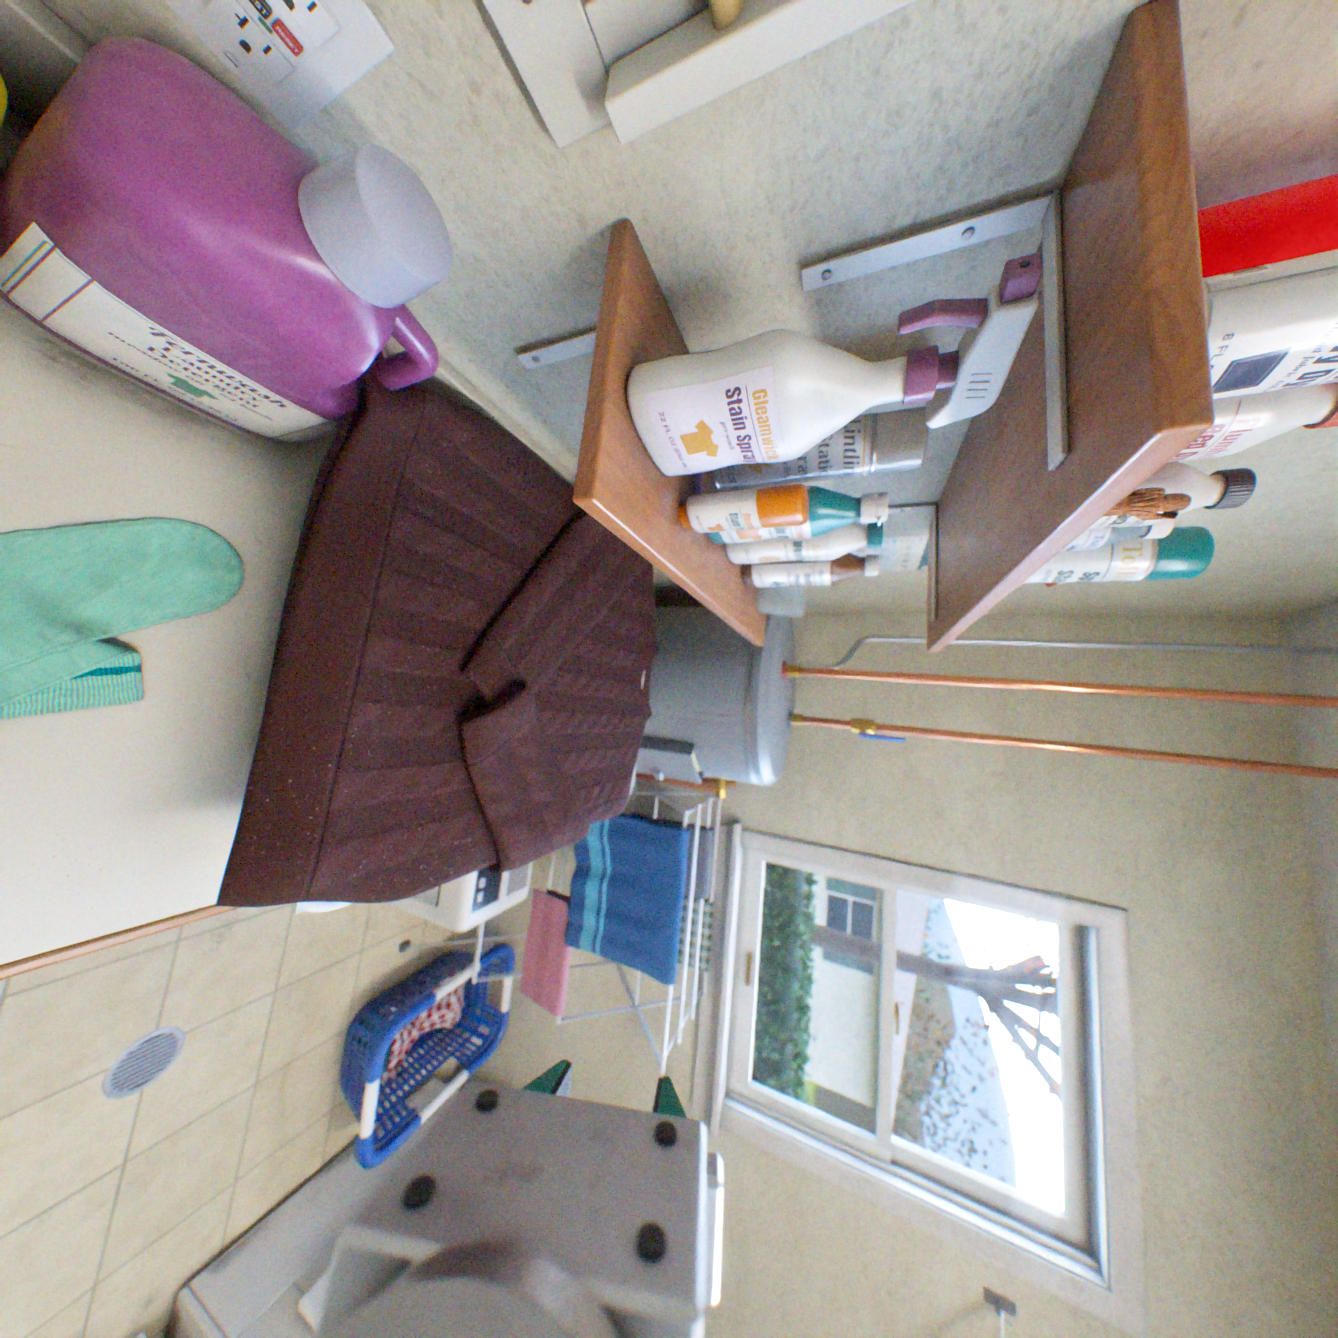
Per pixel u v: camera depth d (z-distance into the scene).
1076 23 0.225
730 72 0.220
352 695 0.384
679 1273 0.082
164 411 0.360
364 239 0.243
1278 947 0.998
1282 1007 0.981
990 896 1.205
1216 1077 1.001
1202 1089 1.006
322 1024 1.293
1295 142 0.260
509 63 0.260
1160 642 1.165
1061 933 1.201
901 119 0.267
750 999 1.448
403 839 0.439
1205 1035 1.018
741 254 0.355
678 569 0.448
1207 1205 0.975
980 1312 1.085
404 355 0.361
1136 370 0.201
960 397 0.293
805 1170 1.261
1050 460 0.279
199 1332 0.962
